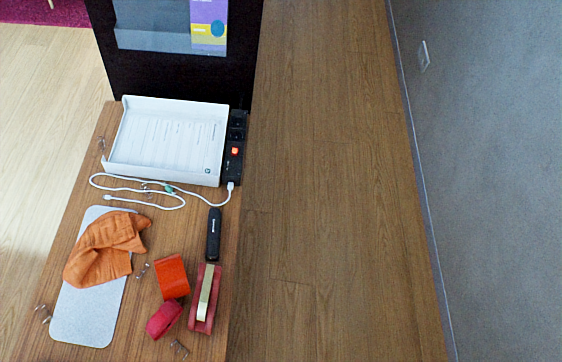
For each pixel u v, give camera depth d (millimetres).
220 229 1067
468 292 1541
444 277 1724
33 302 997
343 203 2043
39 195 2194
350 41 2716
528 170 1287
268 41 2772
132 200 1135
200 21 1086
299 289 1818
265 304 1791
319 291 1807
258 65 2646
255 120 2386
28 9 3157
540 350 1165
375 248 1901
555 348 1113
